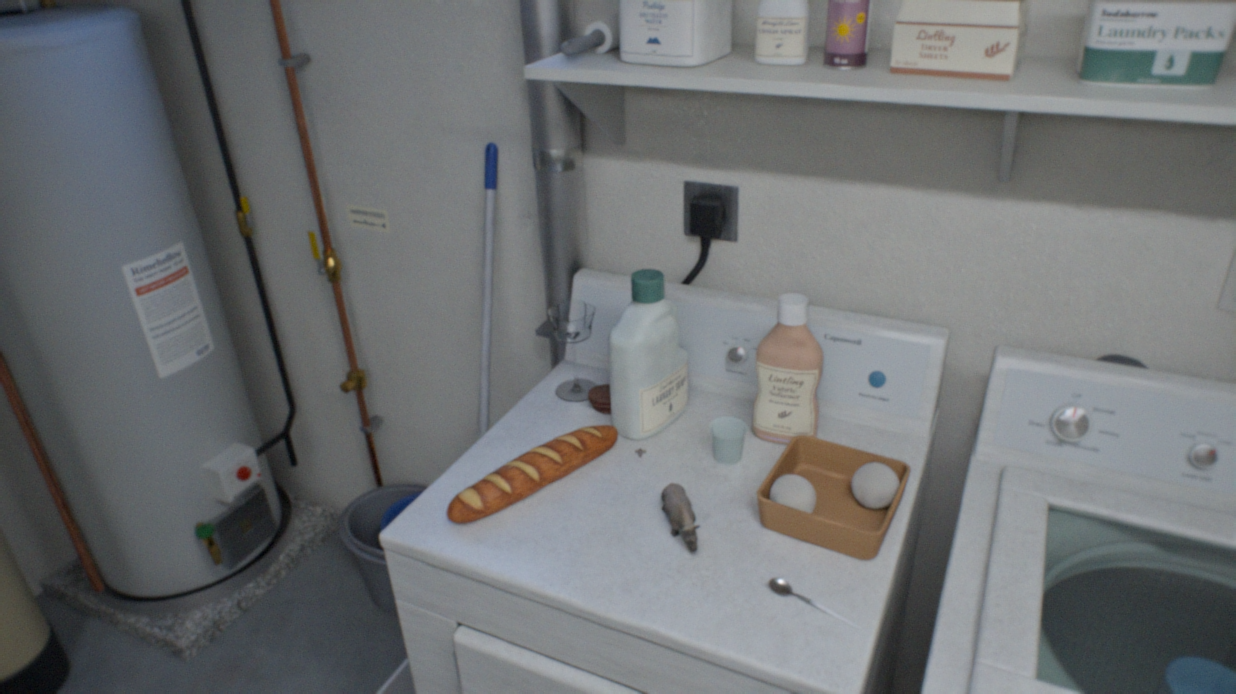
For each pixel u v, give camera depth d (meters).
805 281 1.672
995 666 1.028
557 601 1.192
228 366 2.300
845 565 1.218
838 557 1.232
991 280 1.512
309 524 2.653
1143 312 1.426
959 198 1.473
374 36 1.861
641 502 1.358
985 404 1.411
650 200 1.743
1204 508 1.259
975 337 1.572
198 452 2.235
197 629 2.291
